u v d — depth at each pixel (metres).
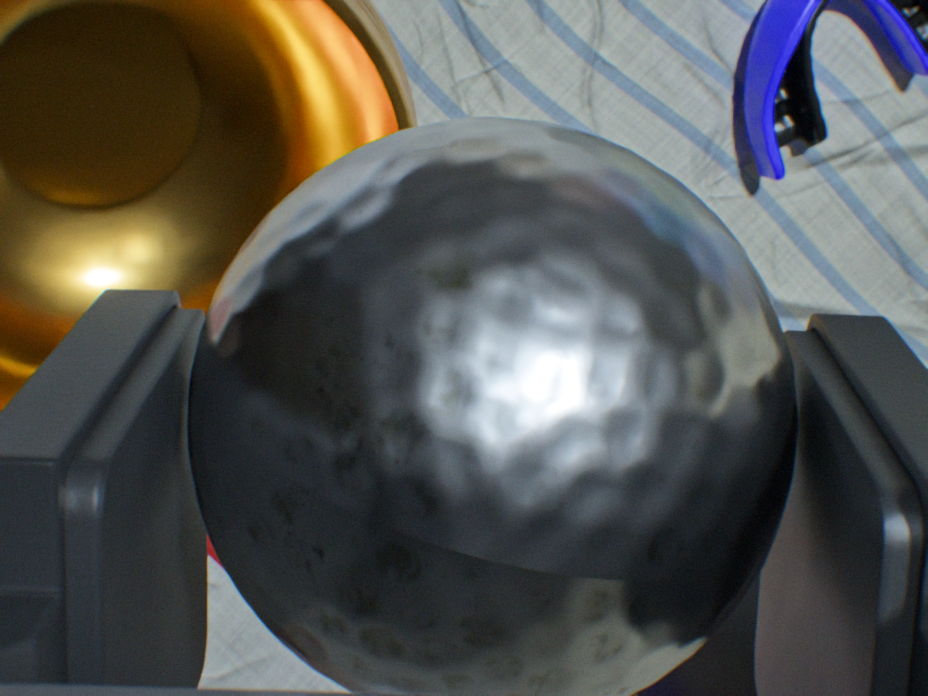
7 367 0.413
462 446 0.106
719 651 0.473
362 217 0.113
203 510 0.122
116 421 0.107
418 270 0.109
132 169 0.427
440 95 0.475
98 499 0.100
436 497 0.107
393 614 0.110
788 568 0.128
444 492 0.106
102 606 0.101
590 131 0.493
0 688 0.063
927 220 0.540
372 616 0.111
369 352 0.108
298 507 0.110
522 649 0.111
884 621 0.100
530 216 0.111
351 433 0.108
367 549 0.109
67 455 0.100
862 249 0.537
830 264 0.536
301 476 0.110
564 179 0.114
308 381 0.109
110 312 0.126
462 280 0.108
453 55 0.471
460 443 0.106
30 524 0.098
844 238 0.534
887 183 0.531
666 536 0.110
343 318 0.109
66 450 0.099
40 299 0.424
